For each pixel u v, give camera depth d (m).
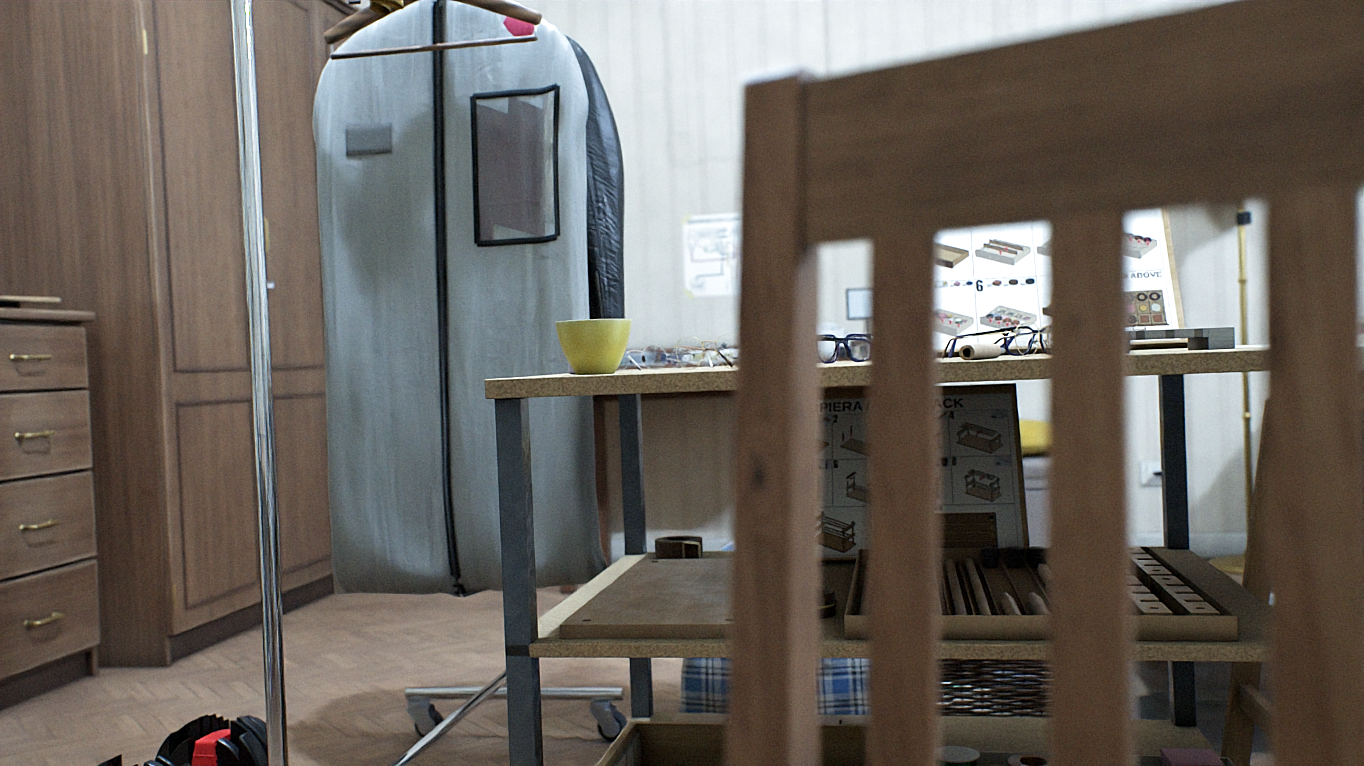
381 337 2.292
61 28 3.280
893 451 0.529
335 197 2.287
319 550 4.089
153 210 3.255
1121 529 0.473
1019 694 2.355
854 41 4.449
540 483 2.214
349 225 2.293
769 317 0.565
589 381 1.517
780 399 0.558
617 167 2.352
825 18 4.464
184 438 3.353
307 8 4.144
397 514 2.291
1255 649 1.412
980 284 2.059
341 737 2.581
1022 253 2.072
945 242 2.107
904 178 0.532
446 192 2.238
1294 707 0.436
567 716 2.660
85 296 3.293
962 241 2.102
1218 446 4.276
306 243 4.077
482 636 3.482
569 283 2.177
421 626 3.654
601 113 2.347
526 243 2.217
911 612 0.520
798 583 0.554
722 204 4.549
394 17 2.275
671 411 4.605
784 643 0.548
